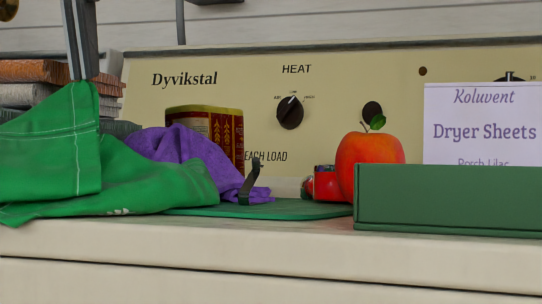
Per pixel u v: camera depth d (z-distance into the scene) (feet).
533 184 1.507
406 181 1.585
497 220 1.527
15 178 1.799
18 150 1.915
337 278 1.509
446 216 1.559
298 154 3.370
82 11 2.083
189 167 2.292
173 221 1.762
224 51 3.618
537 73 3.114
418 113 3.236
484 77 3.183
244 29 4.266
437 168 1.566
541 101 2.339
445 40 3.261
